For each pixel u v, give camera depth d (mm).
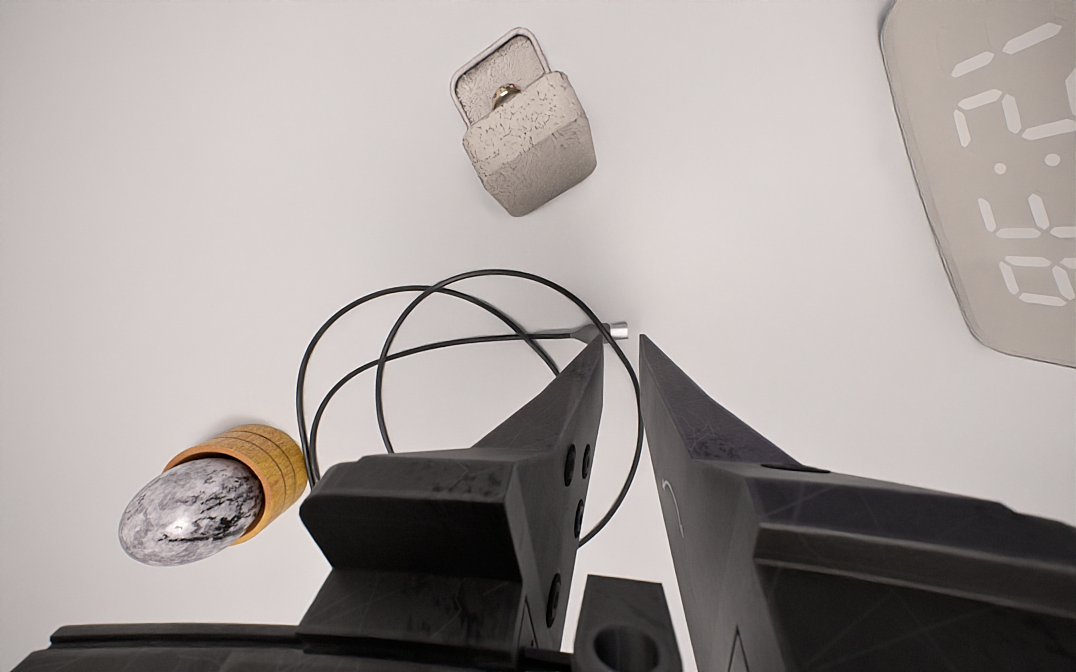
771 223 231
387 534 56
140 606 325
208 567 314
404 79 236
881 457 250
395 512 53
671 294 244
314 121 246
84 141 262
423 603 58
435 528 54
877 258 230
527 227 245
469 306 258
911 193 223
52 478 310
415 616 57
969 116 187
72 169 266
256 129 250
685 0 216
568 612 293
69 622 331
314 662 51
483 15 226
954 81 188
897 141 219
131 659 67
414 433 279
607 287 247
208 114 252
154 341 284
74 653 69
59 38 252
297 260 263
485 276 253
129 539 229
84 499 311
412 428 278
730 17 216
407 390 273
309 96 244
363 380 275
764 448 71
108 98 256
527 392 265
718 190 230
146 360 287
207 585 317
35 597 329
